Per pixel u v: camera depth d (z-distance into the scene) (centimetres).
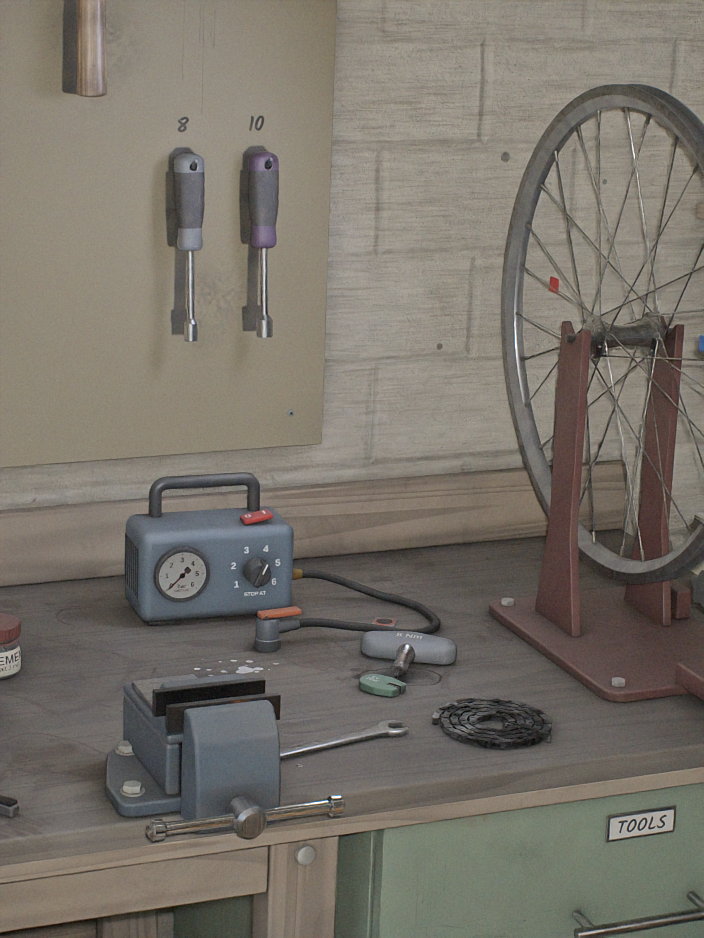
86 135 242.9
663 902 225.2
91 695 224.2
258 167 247.4
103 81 237.5
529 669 235.5
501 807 211.0
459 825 213.4
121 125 244.0
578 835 219.0
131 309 250.0
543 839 217.6
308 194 254.4
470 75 261.5
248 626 244.7
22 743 212.2
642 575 237.0
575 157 269.5
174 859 205.4
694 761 218.2
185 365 254.3
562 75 266.0
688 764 218.0
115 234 247.0
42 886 201.0
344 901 220.1
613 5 266.1
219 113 247.9
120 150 244.7
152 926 266.8
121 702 222.8
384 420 269.2
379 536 270.3
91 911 203.5
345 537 268.6
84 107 242.0
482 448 275.3
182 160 244.1
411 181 262.2
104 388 251.3
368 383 267.0
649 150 273.1
